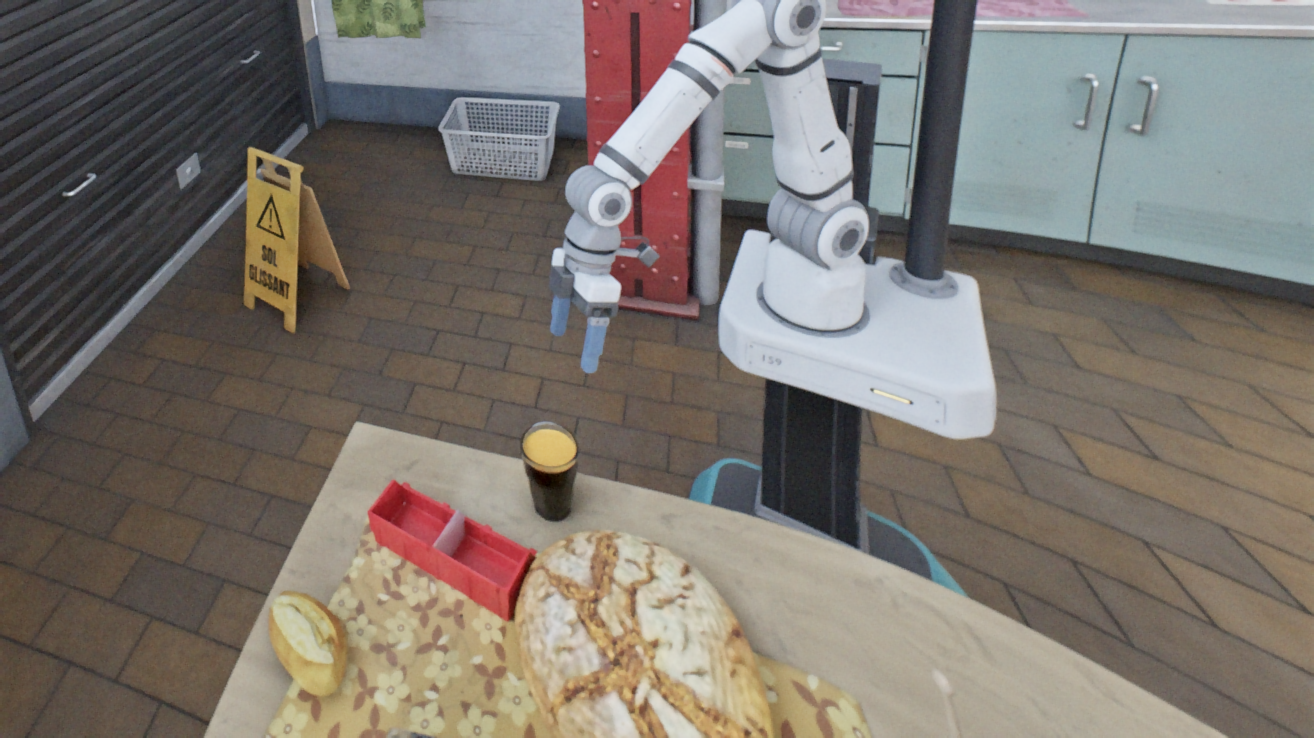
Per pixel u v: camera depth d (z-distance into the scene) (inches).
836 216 48.90
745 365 52.74
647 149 43.50
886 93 108.92
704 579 41.08
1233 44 96.01
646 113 43.90
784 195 51.60
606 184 43.15
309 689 39.35
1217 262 103.77
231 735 39.30
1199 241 103.35
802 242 49.96
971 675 40.45
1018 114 104.15
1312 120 96.97
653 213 103.90
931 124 50.18
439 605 43.08
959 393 46.44
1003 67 102.93
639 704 36.27
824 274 50.28
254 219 114.67
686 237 103.39
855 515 63.69
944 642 41.24
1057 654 41.63
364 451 53.02
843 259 49.89
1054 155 104.45
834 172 48.21
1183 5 101.12
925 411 47.45
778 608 41.85
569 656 37.89
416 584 44.24
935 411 47.16
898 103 108.78
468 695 39.34
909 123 109.11
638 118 44.09
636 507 47.12
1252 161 99.37
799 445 64.16
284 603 41.96
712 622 38.91
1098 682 41.17
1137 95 99.73
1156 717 40.73
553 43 149.62
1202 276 107.17
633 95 100.07
